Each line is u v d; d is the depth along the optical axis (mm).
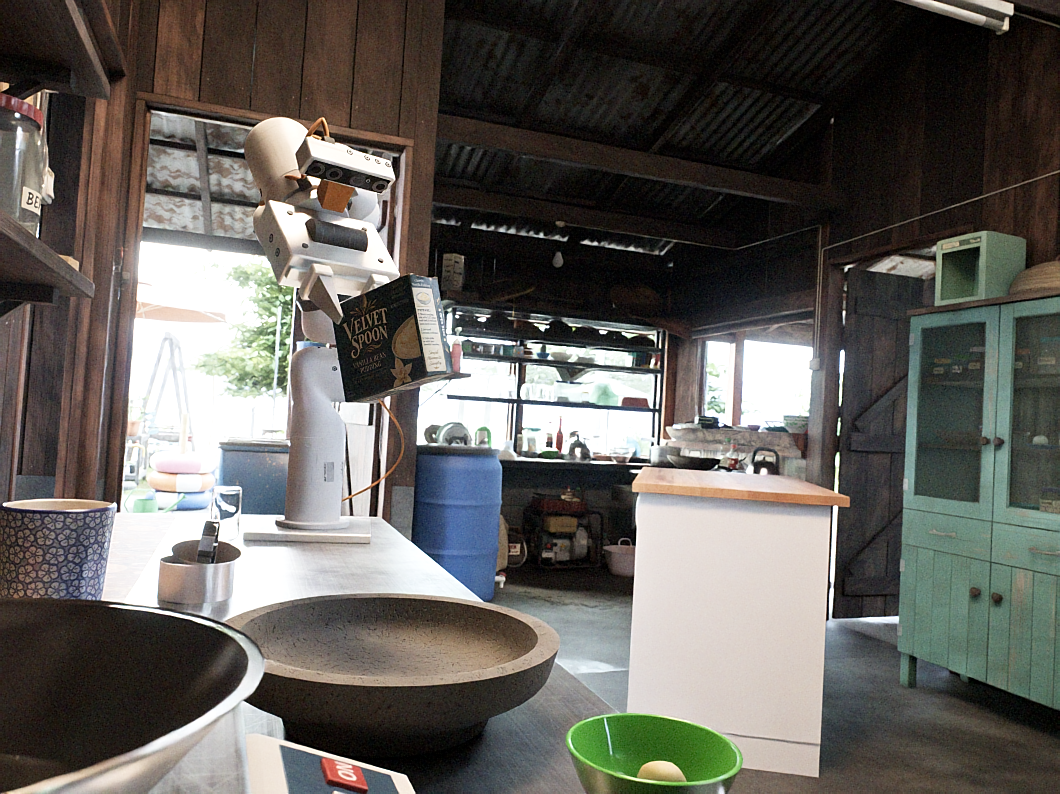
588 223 5108
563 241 6109
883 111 4246
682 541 2504
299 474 1364
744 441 5140
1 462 1482
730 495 2459
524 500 5906
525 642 602
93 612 348
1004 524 2958
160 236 5535
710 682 2471
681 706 2482
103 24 2149
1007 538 2943
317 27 2875
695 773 451
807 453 4630
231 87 2773
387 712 456
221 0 2766
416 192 2988
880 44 4240
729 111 4725
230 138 4652
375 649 633
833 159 4593
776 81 4509
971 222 3674
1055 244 3280
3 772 296
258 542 1277
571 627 4027
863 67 4329
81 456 2423
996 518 2991
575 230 5867
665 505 2518
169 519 1464
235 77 2778
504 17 3956
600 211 5138
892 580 4612
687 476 3014
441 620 666
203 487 7614
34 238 822
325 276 714
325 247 739
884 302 4622
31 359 2557
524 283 5573
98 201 2439
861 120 4397
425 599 673
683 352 6314
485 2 3868
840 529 4517
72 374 2418
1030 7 2312
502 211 4912
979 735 2842
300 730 511
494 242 5919
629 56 4170
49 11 901
